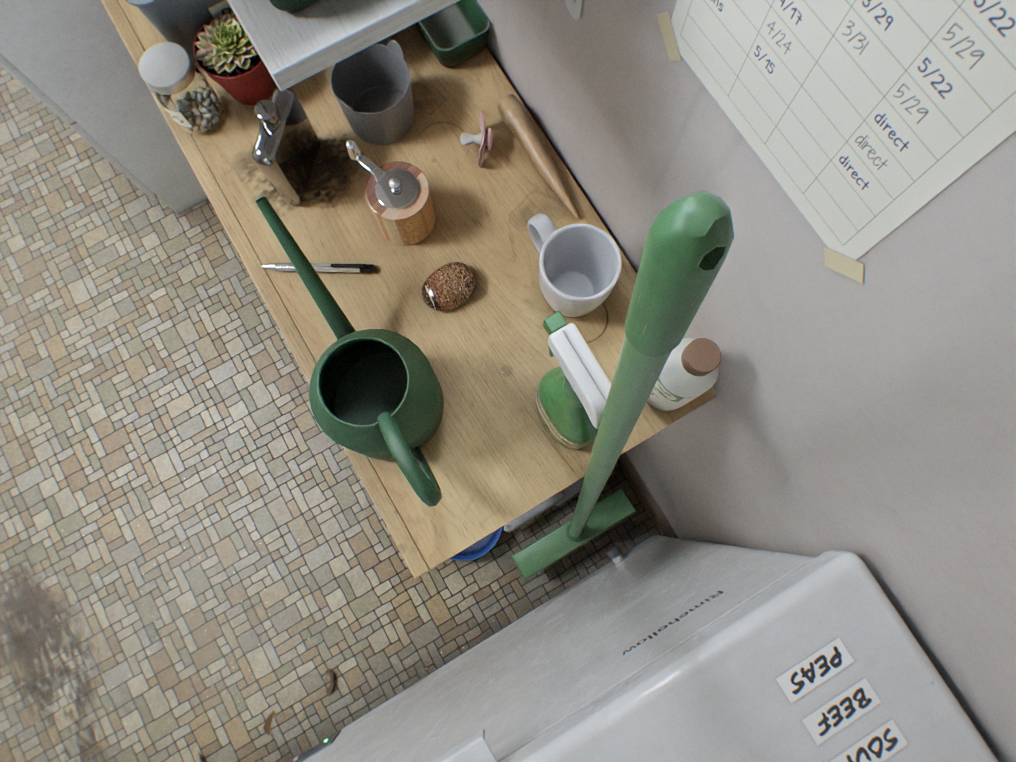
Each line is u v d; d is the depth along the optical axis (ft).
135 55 2.731
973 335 1.227
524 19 2.299
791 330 1.789
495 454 2.405
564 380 1.854
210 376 4.978
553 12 2.074
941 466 1.514
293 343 2.488
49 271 5.144
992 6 0.895
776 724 1.922
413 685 4.387
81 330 5.050
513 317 2.507
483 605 4.651
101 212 5.240
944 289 1.232
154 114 4.260
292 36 1.251
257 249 2.562
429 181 2.618
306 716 4.510
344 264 2.505
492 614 4.639
